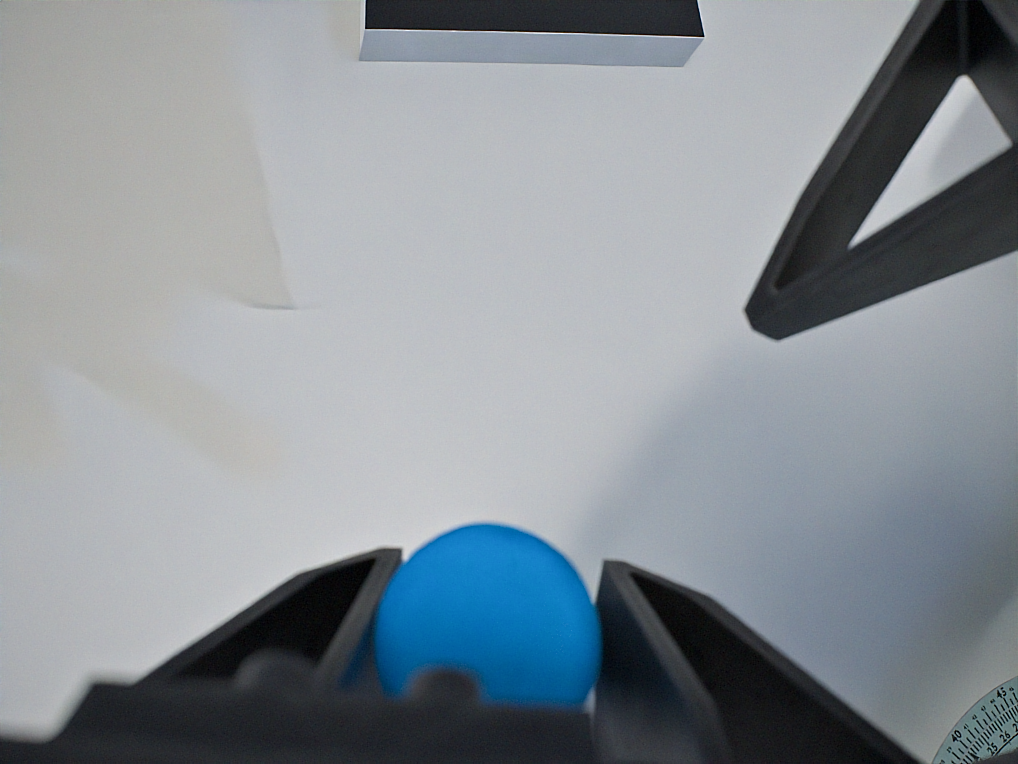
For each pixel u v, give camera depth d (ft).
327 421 0.807
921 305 0.924
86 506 0.754
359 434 0.805
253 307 0.844
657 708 0.196
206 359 0.819
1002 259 0.960
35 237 0.850
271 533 0.762
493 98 0.974
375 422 0.811
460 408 0.825
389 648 0.213
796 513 0.818
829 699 0.213
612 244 0.914
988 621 0.795
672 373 0.862
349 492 0.783
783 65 1.039
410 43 0.948
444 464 0.802
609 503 0.803
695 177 0.959
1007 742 0.747
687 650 0.261
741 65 1.032
